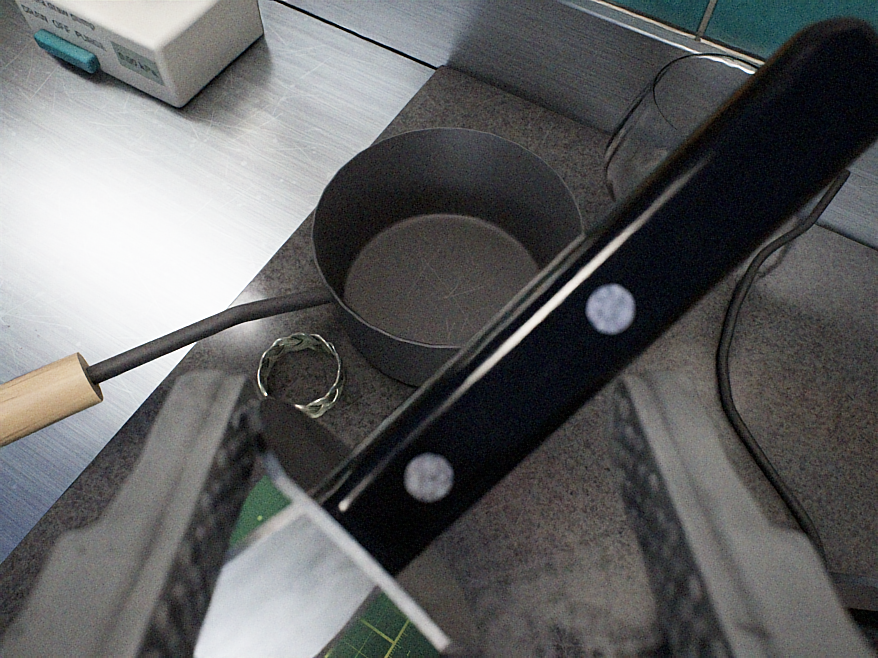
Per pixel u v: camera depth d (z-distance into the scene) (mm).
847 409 427
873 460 412
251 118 554
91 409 433
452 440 105
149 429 415
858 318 459
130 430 414
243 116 555
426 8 541
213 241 496
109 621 73
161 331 460
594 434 417
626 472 110
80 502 393
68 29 549
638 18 471
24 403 302
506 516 393
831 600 76
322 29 606
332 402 418
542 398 106
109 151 535
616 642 362
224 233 499
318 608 111
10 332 458
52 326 461
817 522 394
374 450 106
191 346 455
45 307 468
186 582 85
